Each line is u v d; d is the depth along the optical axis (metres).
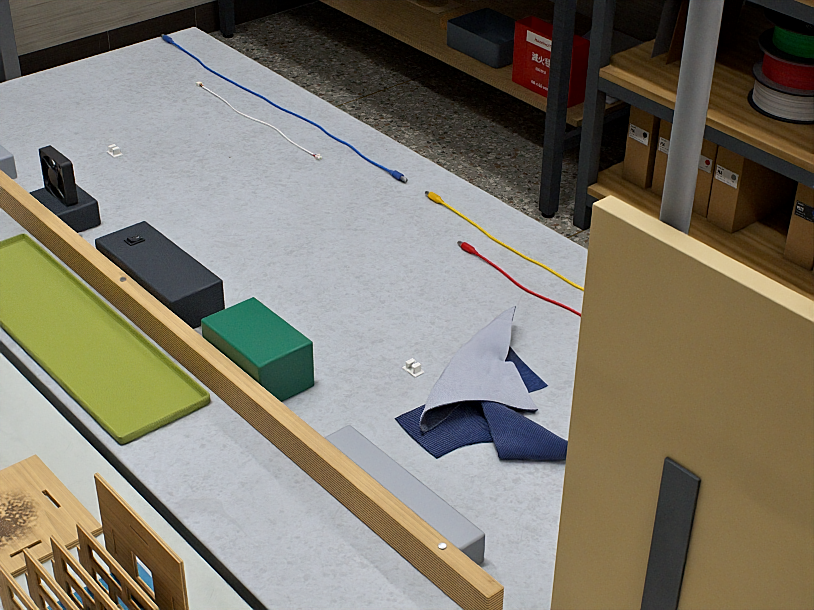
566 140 3.146
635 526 0.969
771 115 2.766
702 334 0.844
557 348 1.486
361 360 1.463
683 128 0.822
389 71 3.920
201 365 1.410
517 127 3.633
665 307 0.861
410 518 1.203
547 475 1.312
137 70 2.072
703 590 0.936
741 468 0.861
